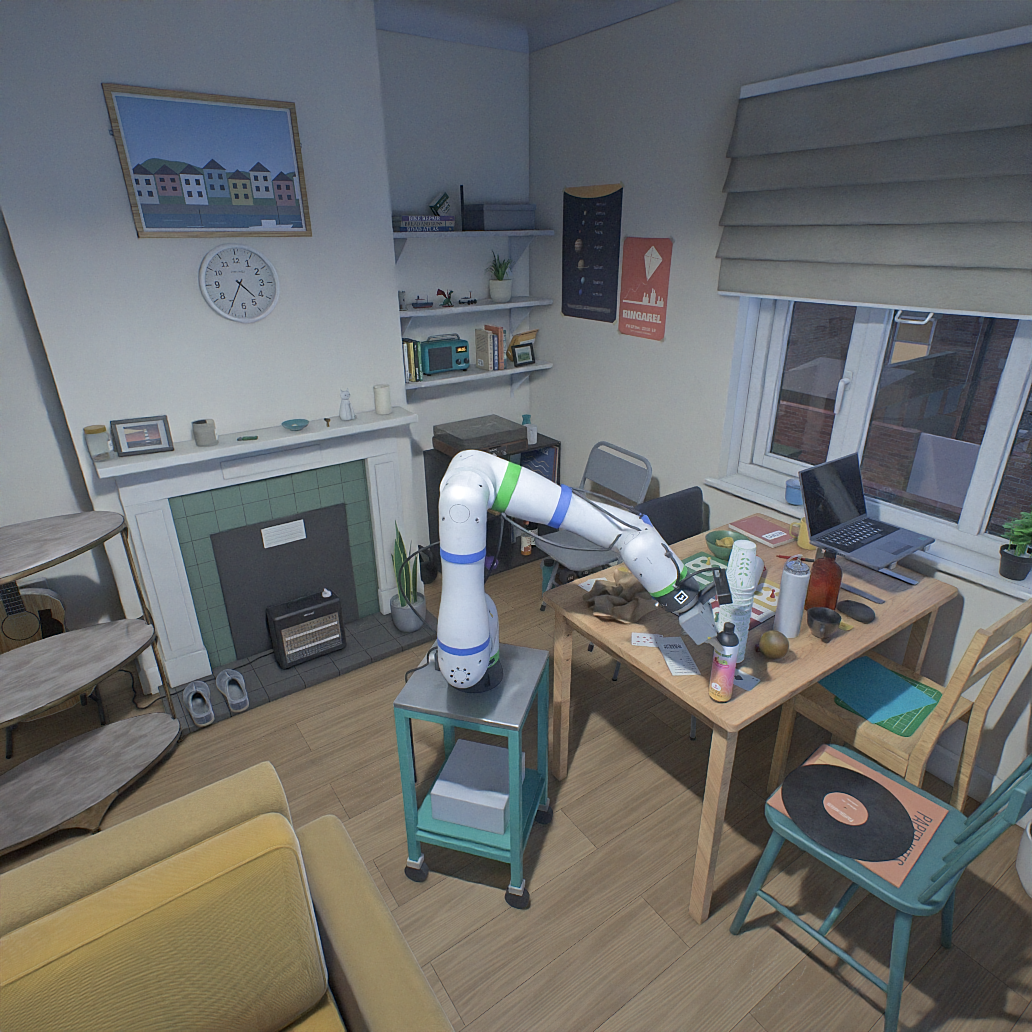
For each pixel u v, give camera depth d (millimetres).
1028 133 1697
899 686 2125
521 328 3710
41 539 2019
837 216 2100
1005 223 1780
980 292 1865
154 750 2377
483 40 3075
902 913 1493
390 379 2993
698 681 1693
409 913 1926
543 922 1897
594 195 3082
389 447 3046
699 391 2850
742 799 2291
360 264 2749
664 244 2816
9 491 2607
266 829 1210
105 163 2182
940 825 1648
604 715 2681
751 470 2885
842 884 2003
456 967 1788
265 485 2807
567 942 1846
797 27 2177
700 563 2270
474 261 3411
